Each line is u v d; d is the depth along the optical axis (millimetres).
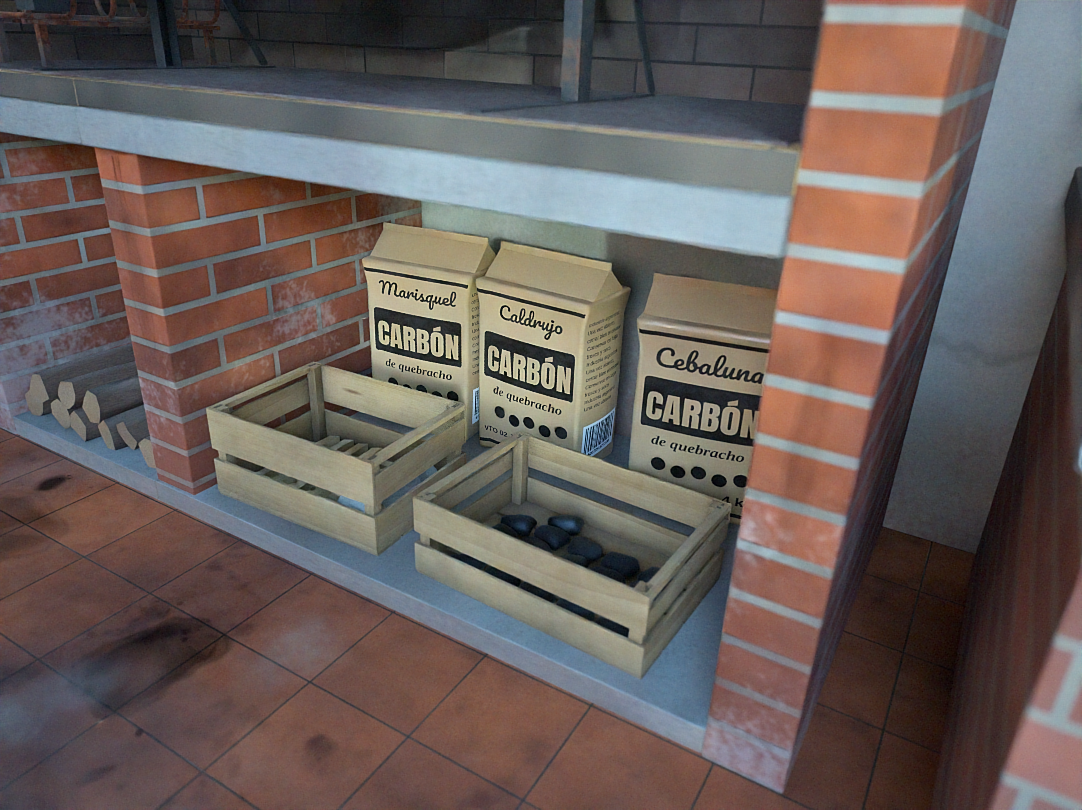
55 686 1234
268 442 1518
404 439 1486
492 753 1149
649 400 1579
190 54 2113
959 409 1569
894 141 756
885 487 1452
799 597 980
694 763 1146
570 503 1601
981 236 1447
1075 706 587
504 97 1274
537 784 1104
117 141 1342
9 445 1917
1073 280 828
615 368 1750
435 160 1021
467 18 1672
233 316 1624
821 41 759
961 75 807
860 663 1344
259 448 1538
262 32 1974
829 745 1184
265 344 1715
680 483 1623
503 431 1834
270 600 1436
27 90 1438
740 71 1430
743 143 844
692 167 860
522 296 1665
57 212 1923
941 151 821
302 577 1499
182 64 1857
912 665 1345
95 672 1263
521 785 1101
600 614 1219
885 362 856
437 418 1572
